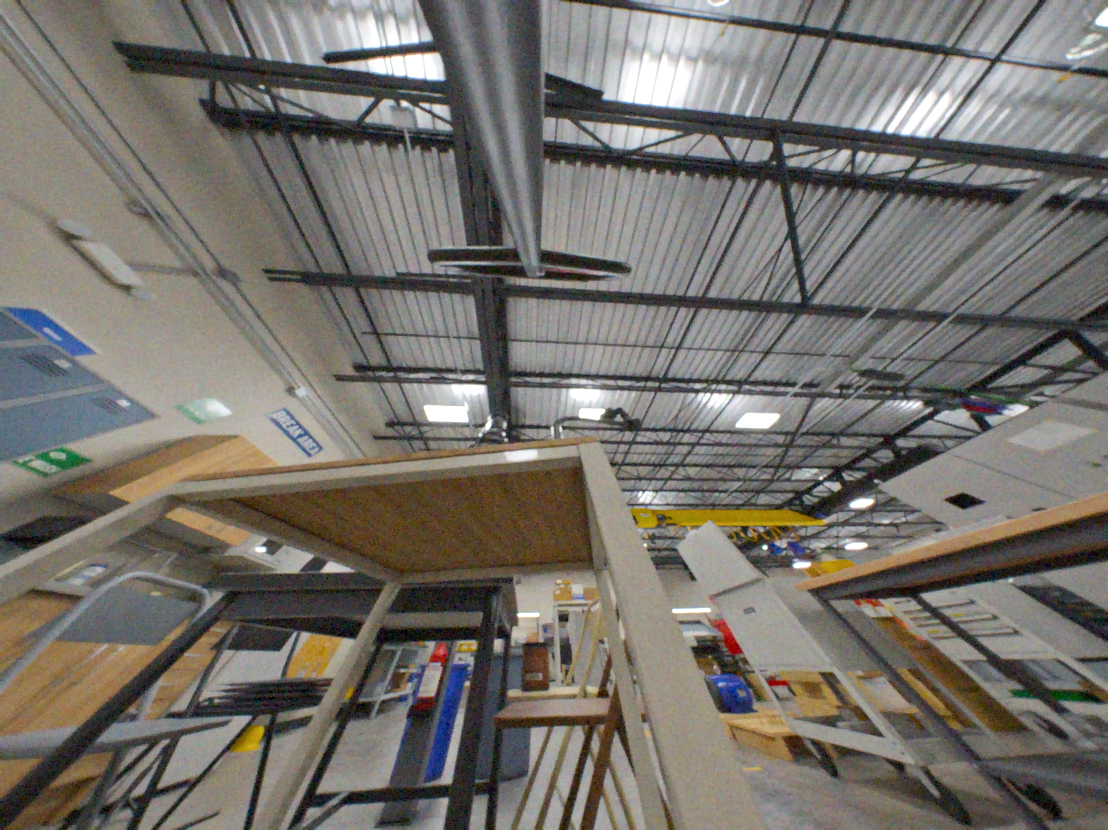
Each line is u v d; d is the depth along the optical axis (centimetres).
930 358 374.9
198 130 183.8
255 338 222.1
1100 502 68.2
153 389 168.1
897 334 344.9
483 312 230.5
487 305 226.1
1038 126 210.0
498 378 284.1
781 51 180.2
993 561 85.4
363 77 153.1
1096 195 229.7
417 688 173.2
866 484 508.4
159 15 161.9
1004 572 113.4
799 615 146.1
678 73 183.8
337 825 103.3
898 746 103.1
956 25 173.7
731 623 189.9
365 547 44.2
